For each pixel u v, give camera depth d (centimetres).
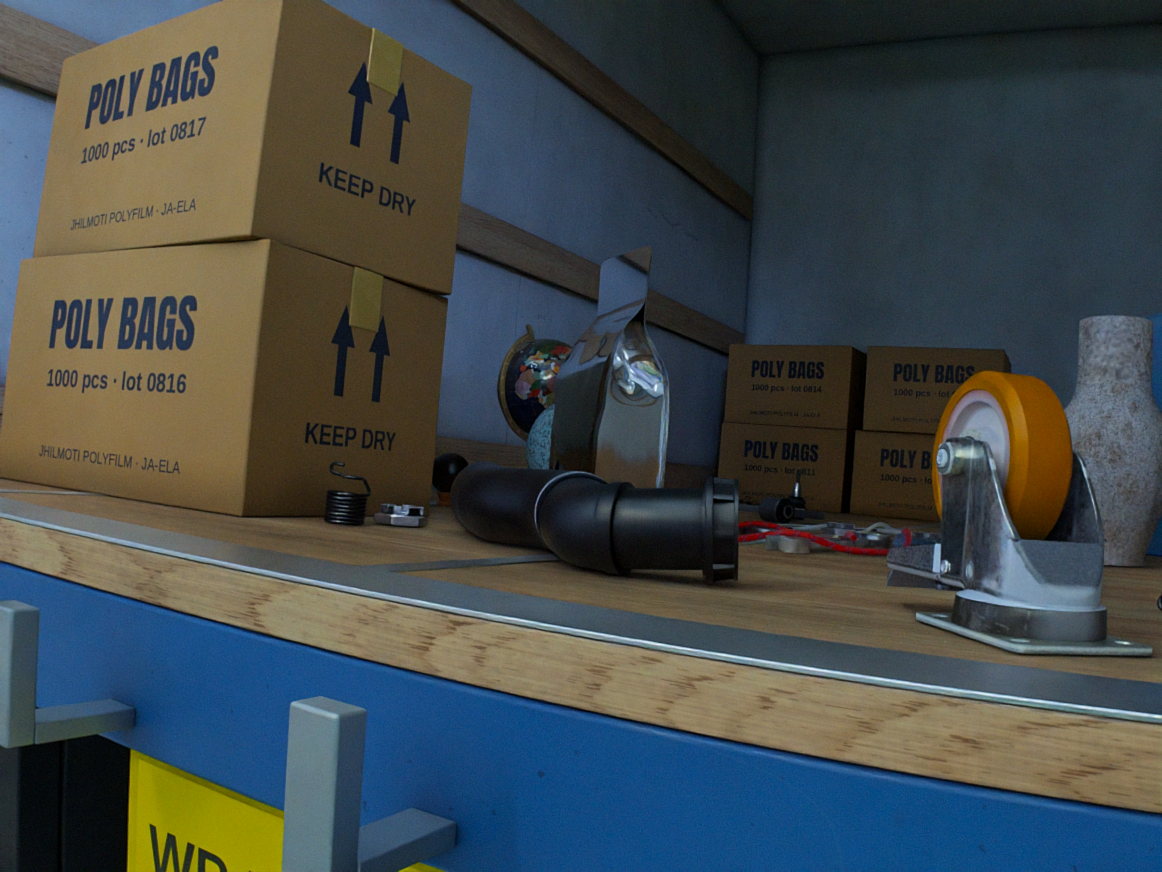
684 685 37.8
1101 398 114.7
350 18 95.0
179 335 90.8
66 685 58.3
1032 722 31.2
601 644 39.8
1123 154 290.8
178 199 92.4
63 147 106.0
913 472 278.2
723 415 337.6
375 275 100.4
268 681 49.1
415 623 44.6
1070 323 296.7
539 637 41.3
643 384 114.2
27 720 48.4
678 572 71.2
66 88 107.3
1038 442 47.5
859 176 335.7
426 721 43.9
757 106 355.7
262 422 87.3
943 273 318.7
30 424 101.3
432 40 191.2
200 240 90.1
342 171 95.4
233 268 88.2
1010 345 306.0
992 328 309.3
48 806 73.2
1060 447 47.6
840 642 43.6
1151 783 29.1
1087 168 296.5
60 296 100.5
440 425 200.9
